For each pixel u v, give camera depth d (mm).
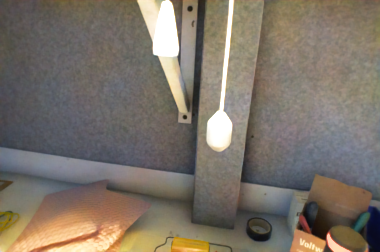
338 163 588
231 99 504
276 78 554
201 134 539
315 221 516
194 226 605
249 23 455
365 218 458
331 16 498
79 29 597
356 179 593
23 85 672
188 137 635
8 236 550
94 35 595
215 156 549
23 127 715
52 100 670
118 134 667
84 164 711
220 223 601
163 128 639
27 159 743
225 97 505
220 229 600
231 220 593
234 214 587
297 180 619
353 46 507
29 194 679
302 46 525
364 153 570
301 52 529
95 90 639
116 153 687
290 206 612
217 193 577
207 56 486
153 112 630
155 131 646
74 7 582
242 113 509
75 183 739
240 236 583
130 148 674
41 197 671
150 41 577
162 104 619
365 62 513
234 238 576
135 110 637
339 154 581
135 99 628
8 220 591
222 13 458
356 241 243
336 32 505
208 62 489
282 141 596
